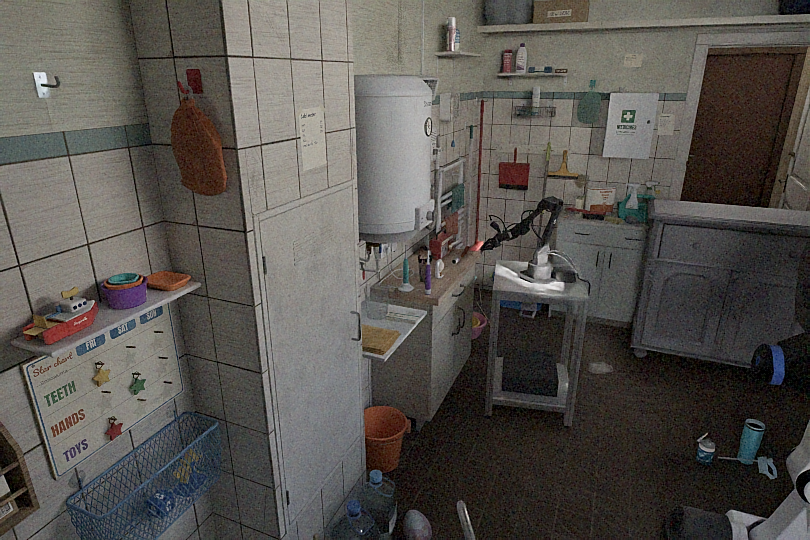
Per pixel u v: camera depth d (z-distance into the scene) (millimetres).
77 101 1133
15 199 1043
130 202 1293
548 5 3591
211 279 1396
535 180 4258
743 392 3199
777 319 3188
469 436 2815
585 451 2699
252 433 1534
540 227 4239
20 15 1005
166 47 1209
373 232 1966
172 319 1472
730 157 5308
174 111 1261
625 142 3781
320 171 1572
